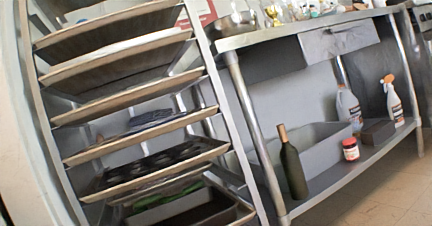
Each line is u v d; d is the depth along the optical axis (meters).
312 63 0.931
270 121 1.605
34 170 0.515
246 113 0.873
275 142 1.439
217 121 1.497
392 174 1.251
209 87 1.495
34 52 0.599
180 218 0.914
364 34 1.048
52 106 0.865
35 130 0.586
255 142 0.879
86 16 1.288
